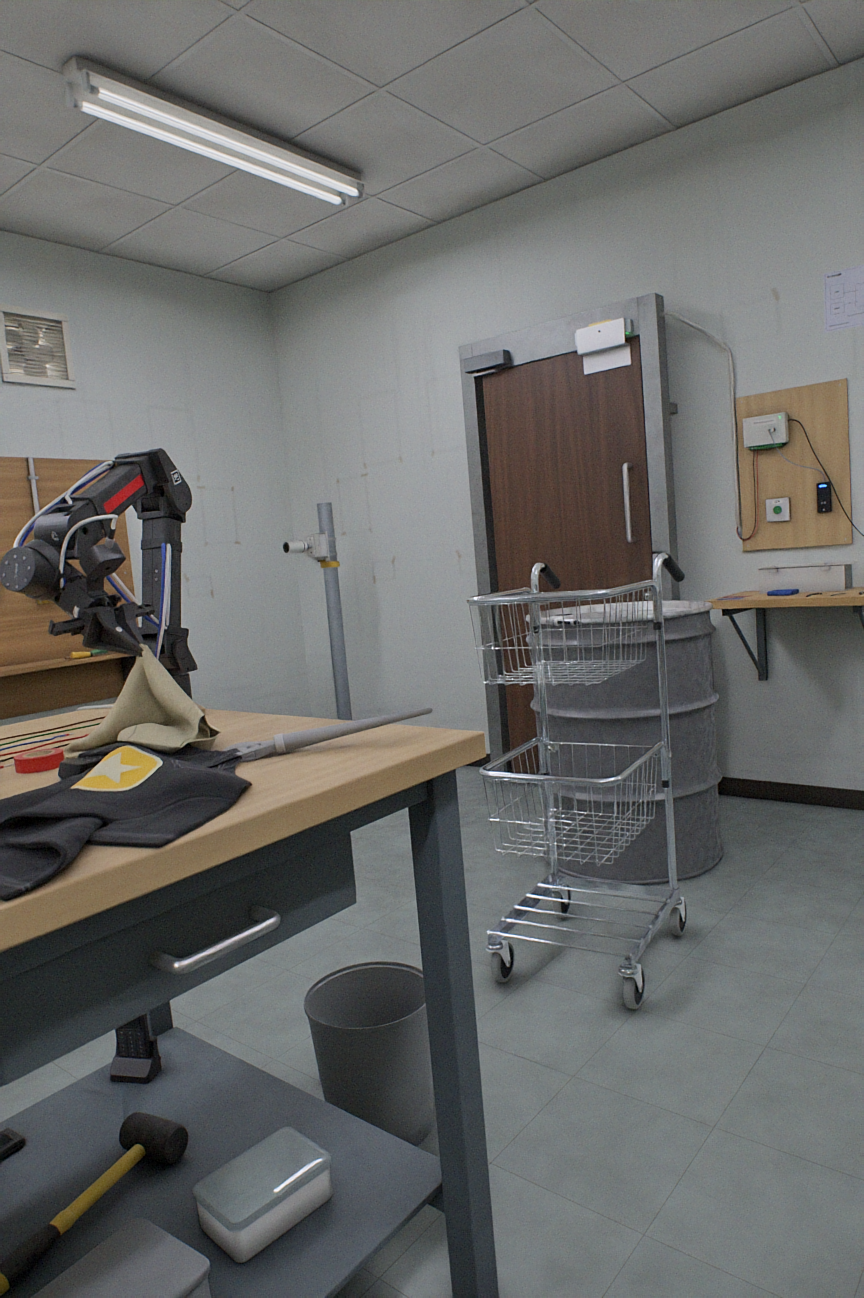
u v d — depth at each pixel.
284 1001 2.128
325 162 3.261
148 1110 1.409
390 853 3.155
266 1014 2.071
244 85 2.711
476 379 3.815
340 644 4.328
